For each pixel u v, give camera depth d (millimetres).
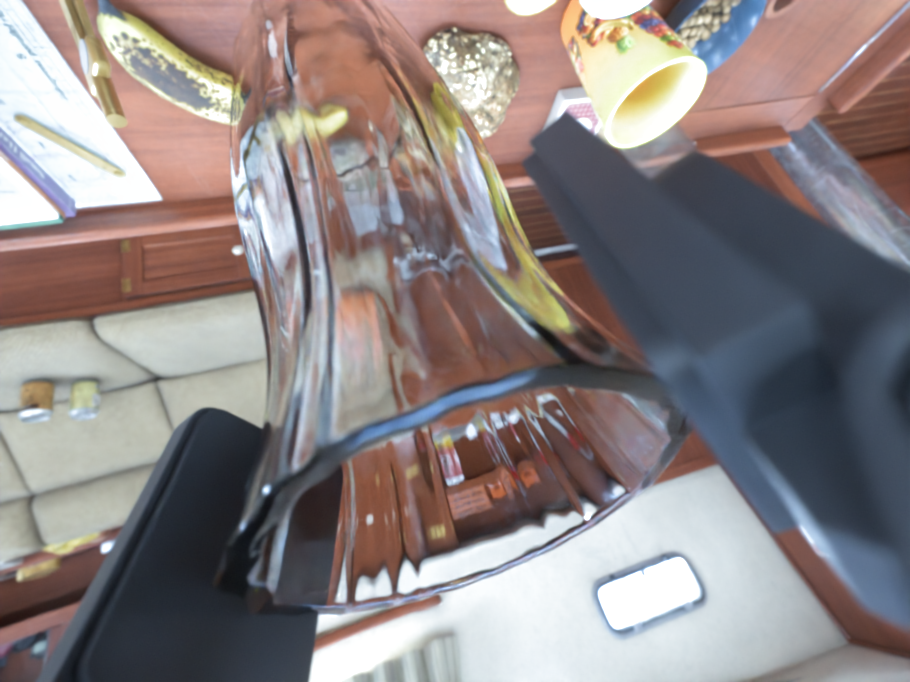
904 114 2200
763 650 1654
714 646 1646
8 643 1713
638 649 1618
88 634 51
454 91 400
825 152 753
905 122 2273
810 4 482
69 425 1446
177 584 58
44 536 1477
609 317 2206
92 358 1273
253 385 1580
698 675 1591
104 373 1361
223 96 347
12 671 1878
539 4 285
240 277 1357
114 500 1504
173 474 65
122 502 1510
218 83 343
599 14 296
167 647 54
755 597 1753
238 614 61
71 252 1335
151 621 54
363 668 1522
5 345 1151
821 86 611
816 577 1759
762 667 1624
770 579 1796
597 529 1848
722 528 1896
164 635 54
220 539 65
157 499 63
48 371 1265
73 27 164
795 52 538
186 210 460
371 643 1563
